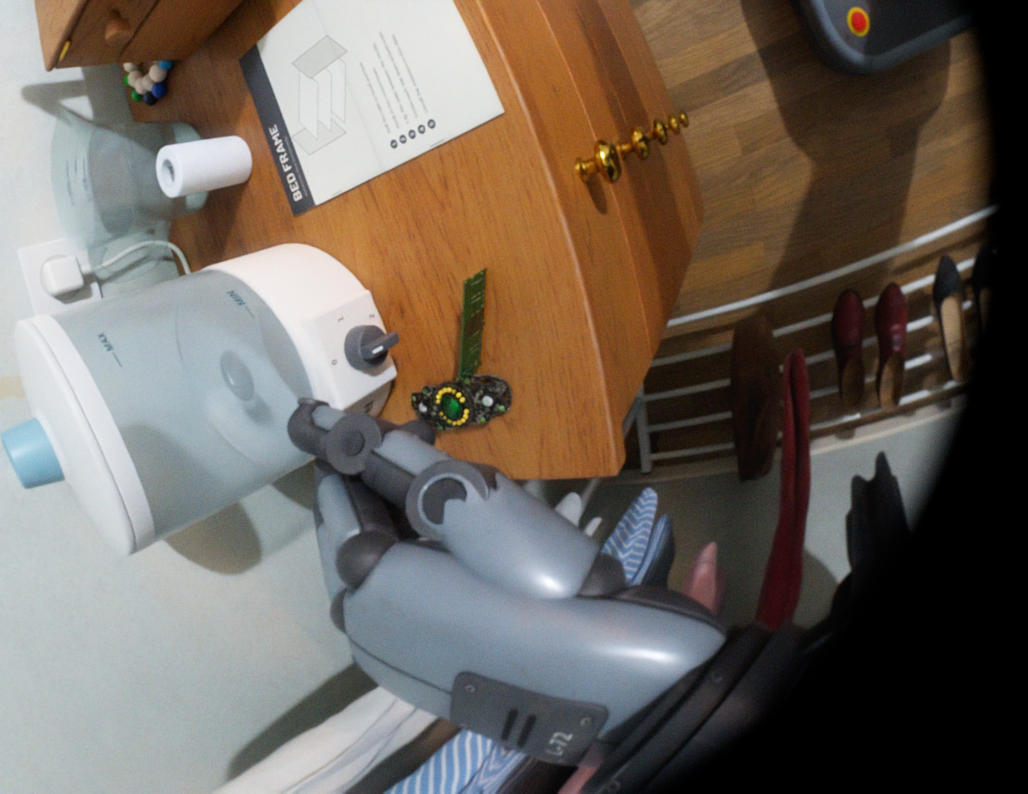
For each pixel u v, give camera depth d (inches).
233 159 18.74
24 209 21.88
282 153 17.94
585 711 2.11
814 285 27.76
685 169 29.33
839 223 25.47
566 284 11.48
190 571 20.87
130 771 13.35
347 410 14.55
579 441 11.49
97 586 17.97
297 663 21.72
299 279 15.45
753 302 29.79
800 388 15.58
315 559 25.04
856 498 7.34
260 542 23.60
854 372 20.98
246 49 18.50
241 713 18.48
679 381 39.12
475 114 12.54
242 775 7.53
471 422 14.11
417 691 3.43
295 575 23.98
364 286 16.41
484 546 3.79
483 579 3.58
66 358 10.85
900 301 17.57
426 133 13.70
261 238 19.76
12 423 18.69
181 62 21.70
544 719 2.31
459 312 13.96
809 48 25.56
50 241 22.02
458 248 13.68
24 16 24.00
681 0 34.19
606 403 10.89
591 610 2.80
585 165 13.81
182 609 19.76
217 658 19.48
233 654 20.05
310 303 14.83
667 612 2.41
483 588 3.48
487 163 12.63
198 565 21.23
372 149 15.13
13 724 11.82
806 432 12.88
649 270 16.89
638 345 14.38
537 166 11.63
